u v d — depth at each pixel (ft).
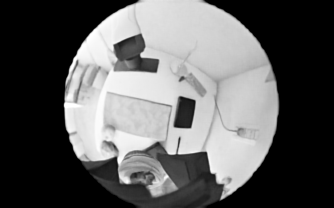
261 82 0.236
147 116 0.707
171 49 0.853
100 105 0.534
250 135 0.318
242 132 0.418
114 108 0.595
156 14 0.228
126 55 0.335
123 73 0.644
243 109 0.547
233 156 0.410
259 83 0.278
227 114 0.812
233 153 0.437
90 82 1.368
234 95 0.751
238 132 0.411
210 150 0.828
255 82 0.351
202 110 0.925
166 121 0.761
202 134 0.915
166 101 0.784
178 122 0.743
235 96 0.728
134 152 0.224
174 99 0.812
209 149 0.858
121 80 0.638
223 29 0.209
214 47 0.534
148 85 0.734
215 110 1.100
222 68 0.809
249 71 0.435
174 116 0.802
